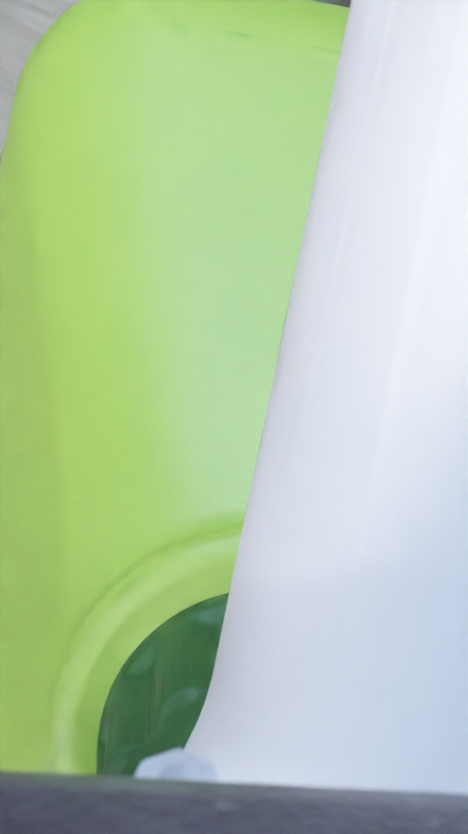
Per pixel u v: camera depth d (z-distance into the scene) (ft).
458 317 0.284
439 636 0.293
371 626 0.294
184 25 0.560
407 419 0.288
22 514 0.523
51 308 0.528
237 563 0.319
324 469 0.296
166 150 0.537
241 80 0.552
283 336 0.313
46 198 0.545
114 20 0.563
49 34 0.576
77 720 0.477
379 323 0.289
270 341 0.507
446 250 0.283
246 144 0.540
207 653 0.435
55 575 0.497
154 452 0.492
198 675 0.419
